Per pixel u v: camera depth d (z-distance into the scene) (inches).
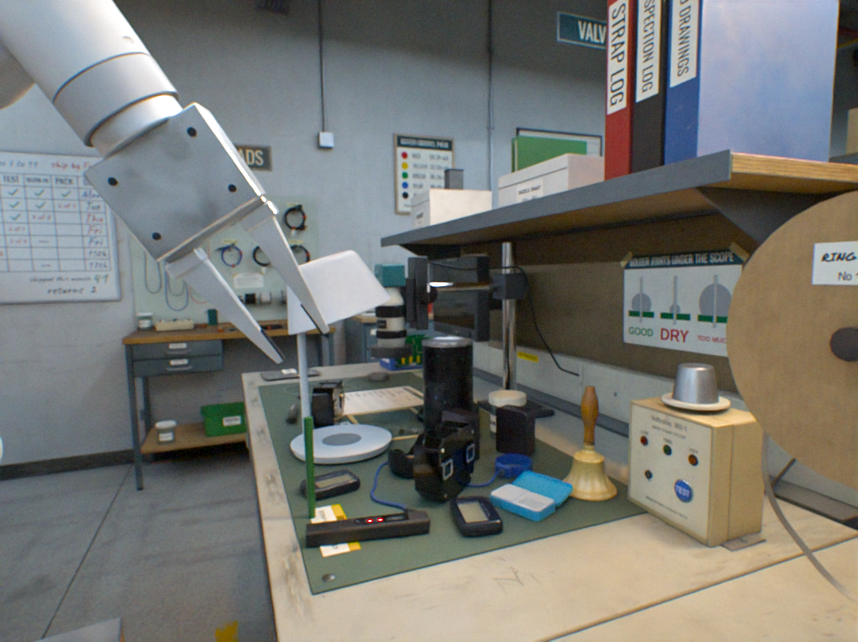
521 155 62.50
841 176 25.00
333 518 27.28
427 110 155.75
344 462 34.89
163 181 14.54
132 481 122.40
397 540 24.93
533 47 167.31
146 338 113.74
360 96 147.78
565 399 51.04
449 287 44.98
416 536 25.28
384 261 155.12
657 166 26.43
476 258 53.19
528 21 165.75
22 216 120.46
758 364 16.67
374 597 20.75
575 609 19.81
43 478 125.17
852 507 27.40
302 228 140.98
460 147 160.95
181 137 14.34
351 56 145.78
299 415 47.54
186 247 15.60
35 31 12.58
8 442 123.89
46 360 125.23
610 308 46.35
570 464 34.37
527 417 35.16
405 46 151.36
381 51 148.84
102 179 14.23
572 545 24.43
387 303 42.39
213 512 105.57
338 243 149.37
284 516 27.87
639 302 42.94
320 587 21.28
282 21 138.09
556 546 24.37
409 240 61.31
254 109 137.53
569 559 23.25
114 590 79.70
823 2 26.83
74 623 72.21
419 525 25.31
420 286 41.96
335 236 148.85
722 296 35.67
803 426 15.45
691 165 23.87
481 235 56.94
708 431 23.75
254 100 137.32
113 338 130.15
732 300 17.40
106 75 13.13
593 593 20.77
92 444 130.60
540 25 167.52
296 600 20.64
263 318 142.55
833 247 14.39
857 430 14.11
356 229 150.98
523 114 168.24
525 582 21.58
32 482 122.80
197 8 130.29
